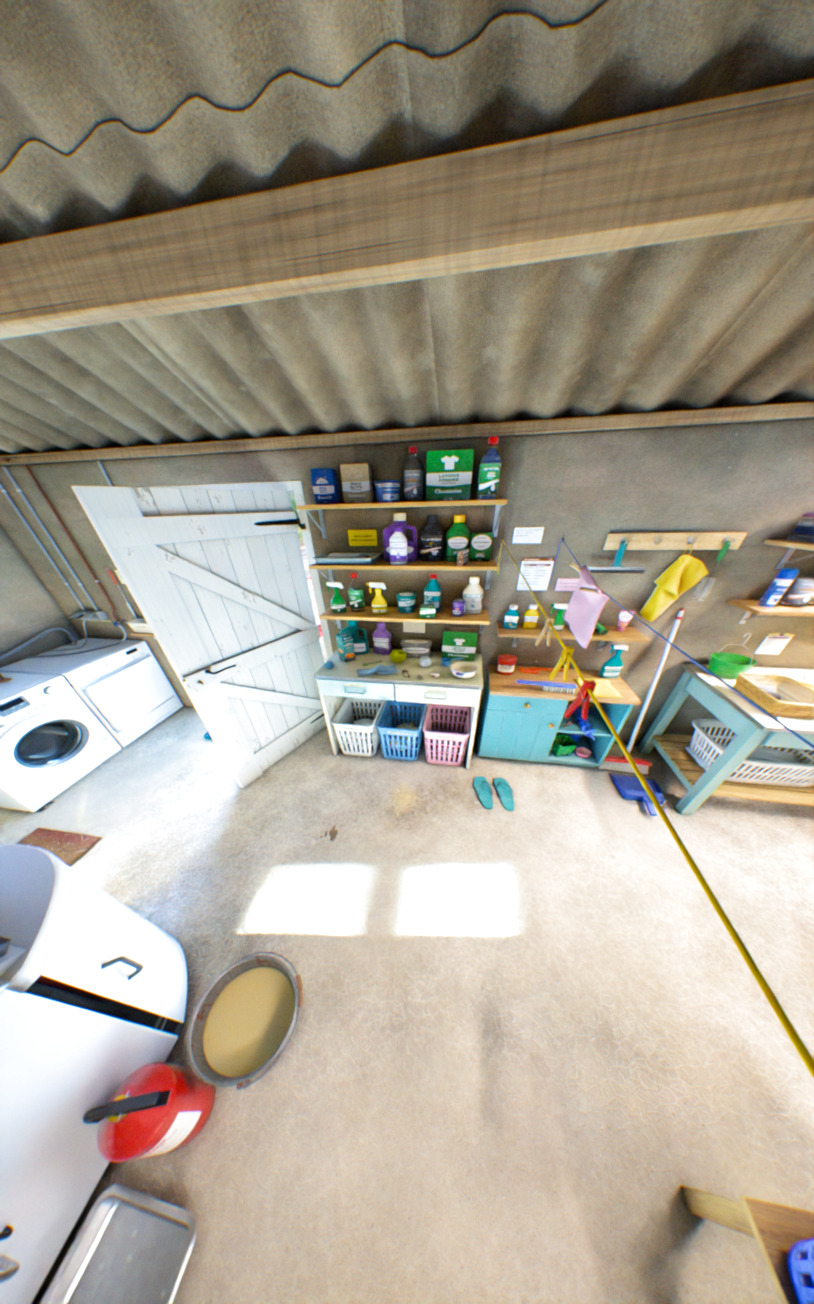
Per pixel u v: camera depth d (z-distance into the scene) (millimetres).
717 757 1769
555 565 1710
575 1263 762
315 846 1716
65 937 766
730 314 918
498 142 645
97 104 621
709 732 1974
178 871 1614
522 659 2084
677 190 603
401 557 1624
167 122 621
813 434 1263
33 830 1844
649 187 606
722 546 1500
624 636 1711
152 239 754
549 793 1991
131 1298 738
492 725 2018
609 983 1202
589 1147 898
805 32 500
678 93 557
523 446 1436
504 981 1214
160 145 641
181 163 669
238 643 1748
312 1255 777
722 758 1587
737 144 567
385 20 524
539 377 1198
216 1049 971
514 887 1510
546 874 1559
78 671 2109
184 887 1545
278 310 979
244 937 1358
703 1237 785
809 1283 574
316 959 1286
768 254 774
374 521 1731
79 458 1769
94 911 889
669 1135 912
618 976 1219
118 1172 881
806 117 543
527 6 505
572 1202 828
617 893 1476
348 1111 961
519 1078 1009
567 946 1305
